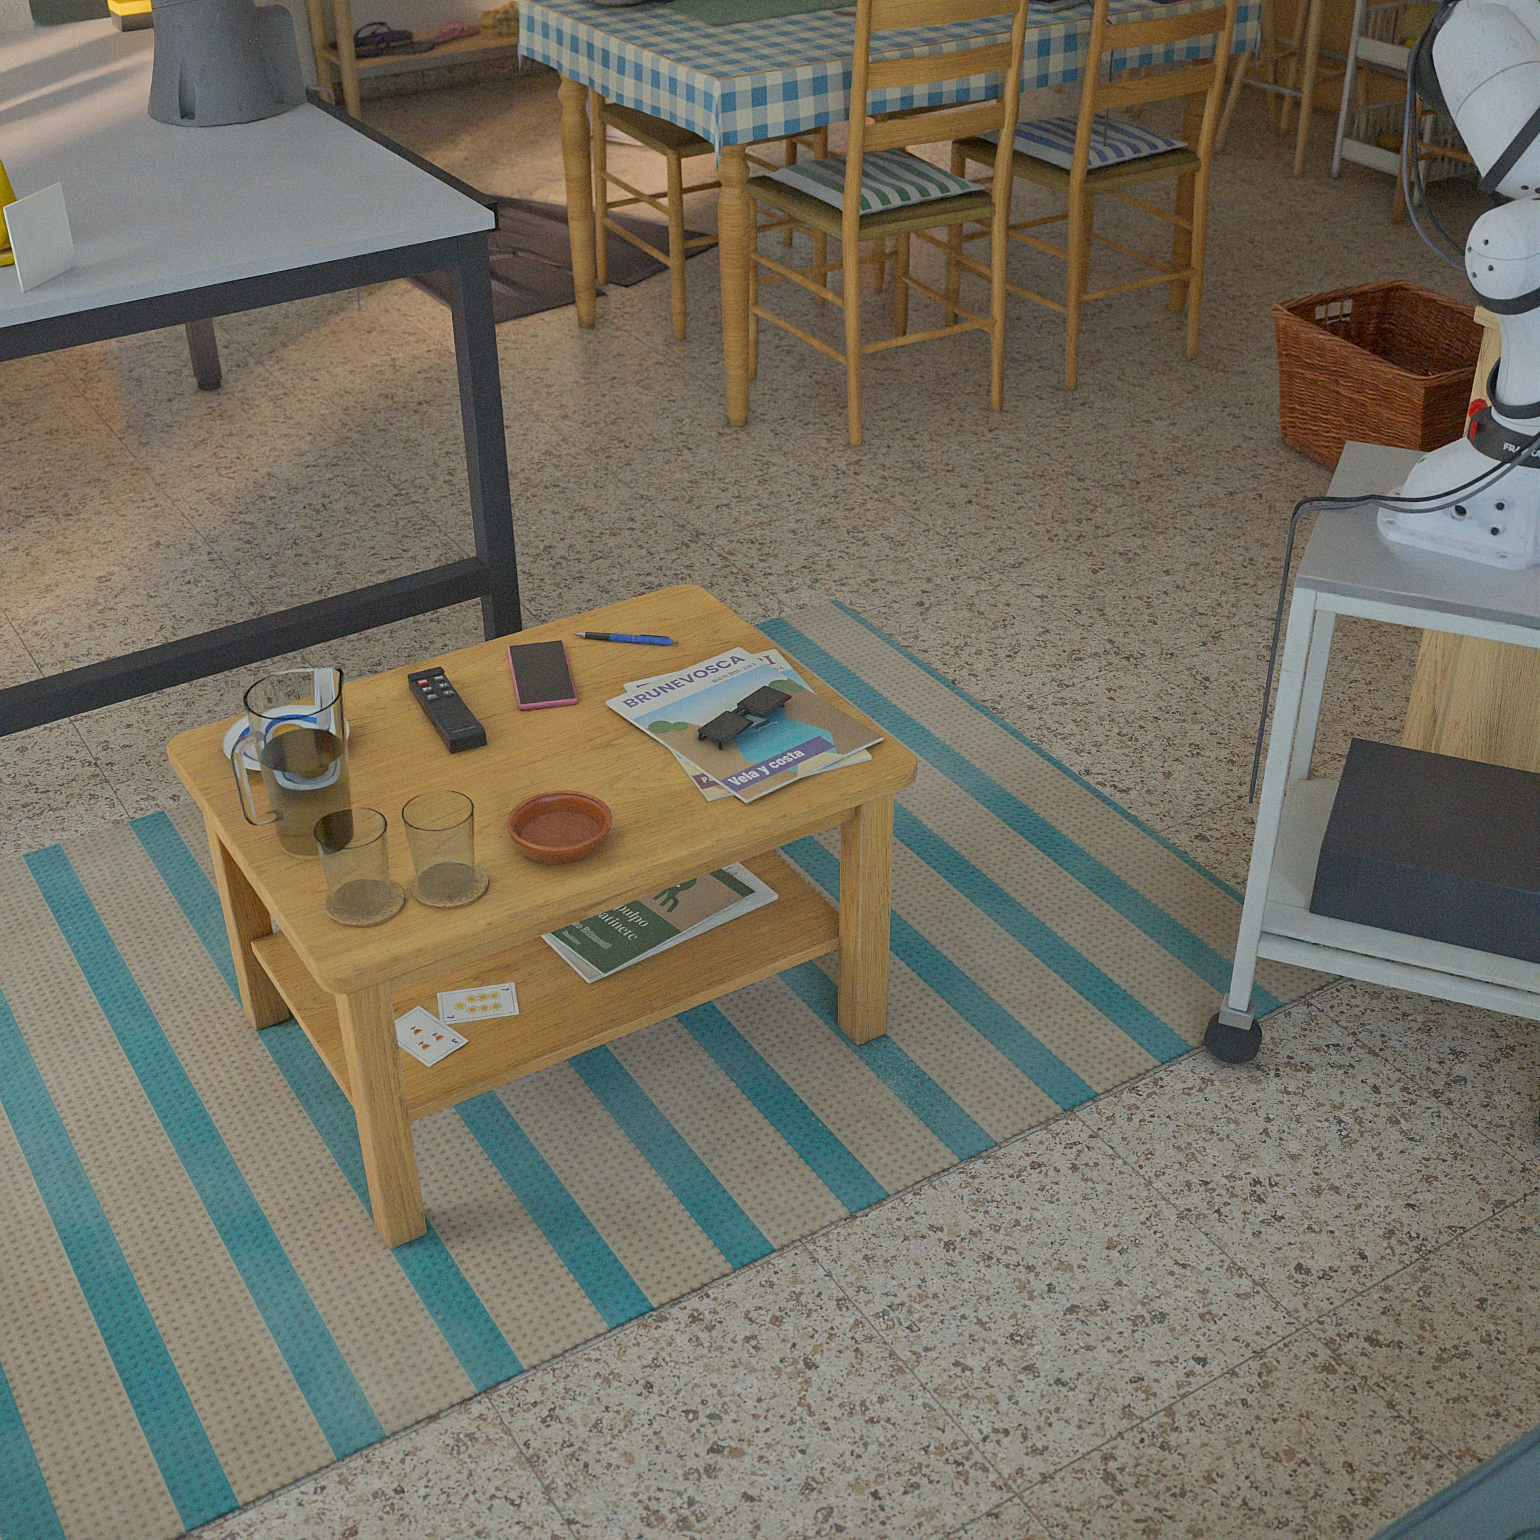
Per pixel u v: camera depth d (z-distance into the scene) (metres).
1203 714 3.209
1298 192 5.526
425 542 3.744
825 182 4.021
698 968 2.434
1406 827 2.386
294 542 3.748
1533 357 2.033
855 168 3.792
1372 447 2.391
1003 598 3.543
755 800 2.243
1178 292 4.700
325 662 3.368
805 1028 2.562
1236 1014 2.452
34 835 2.945
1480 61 2.040
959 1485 1.983
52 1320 2.162
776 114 3.791
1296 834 2.549
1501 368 2.088
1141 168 4.219
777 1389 2.085
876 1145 2.382
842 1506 1.963
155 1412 2.058
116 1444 2.025
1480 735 2.768
